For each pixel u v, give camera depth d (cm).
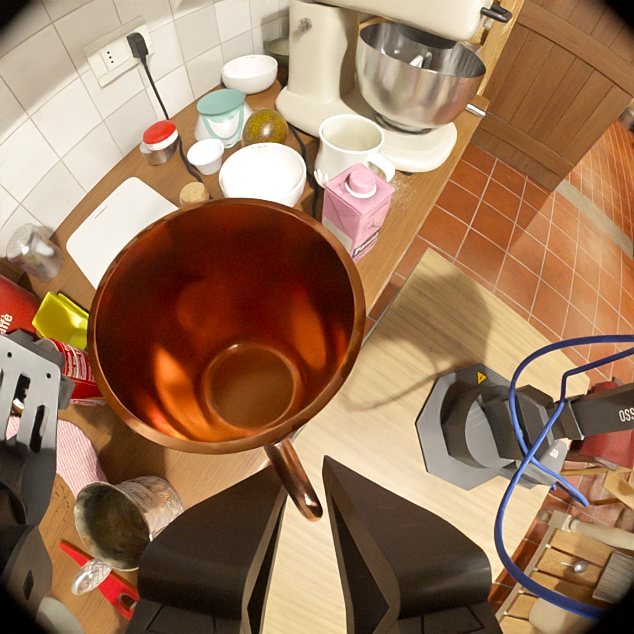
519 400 31.5
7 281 30.3
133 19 28.5
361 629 5.2
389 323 51.0
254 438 7.2
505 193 164.8
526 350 50.1
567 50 86.9
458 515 40.2
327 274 11.3
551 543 81.7
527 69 110.6
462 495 41.5
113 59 31.1
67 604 21.7
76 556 24.3
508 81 124.2
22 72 20.7
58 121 30.7
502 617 71.2
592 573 73.1
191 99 52.5
